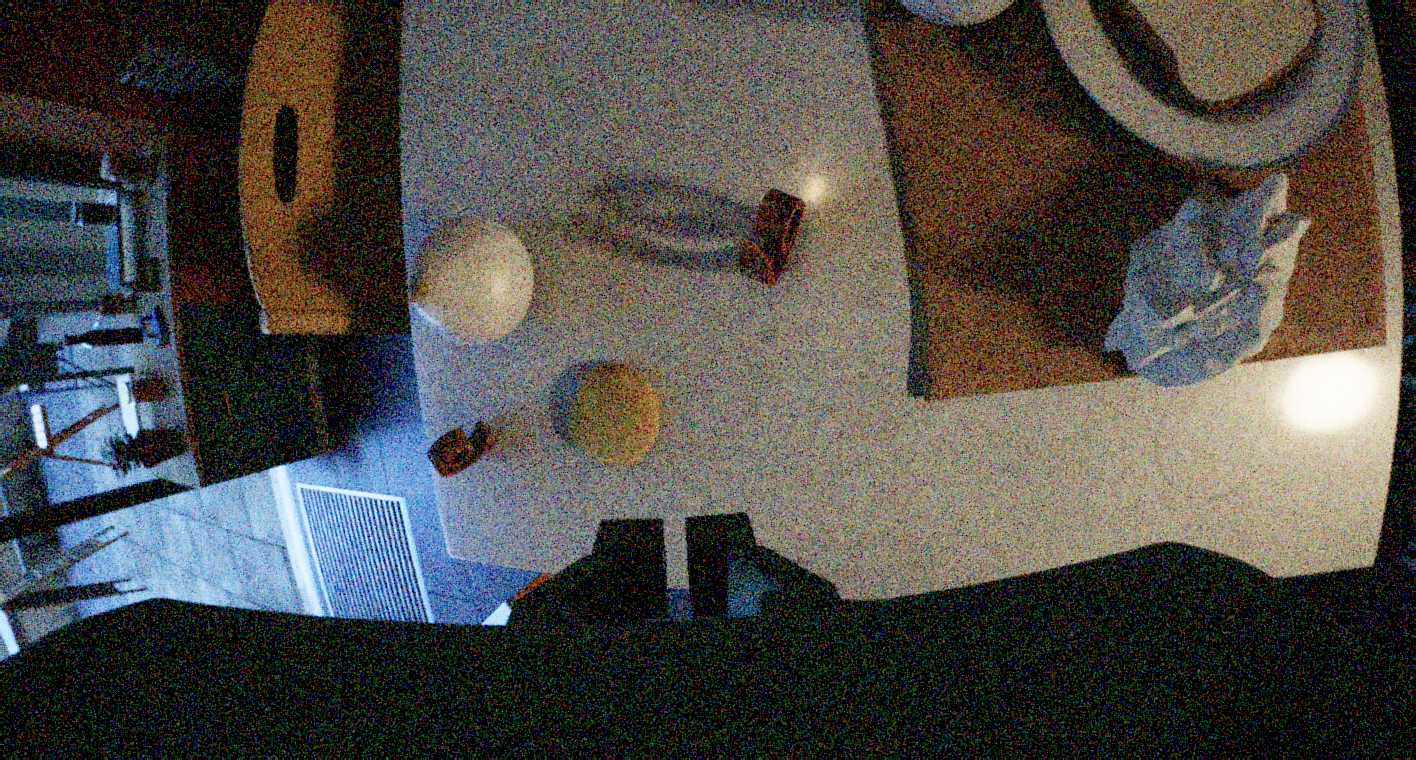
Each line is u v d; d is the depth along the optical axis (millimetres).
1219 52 186
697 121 294
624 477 336
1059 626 57
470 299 281
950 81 250
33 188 1839
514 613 75
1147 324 211
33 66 668
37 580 1968
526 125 329
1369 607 708
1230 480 227
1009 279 255
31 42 652
